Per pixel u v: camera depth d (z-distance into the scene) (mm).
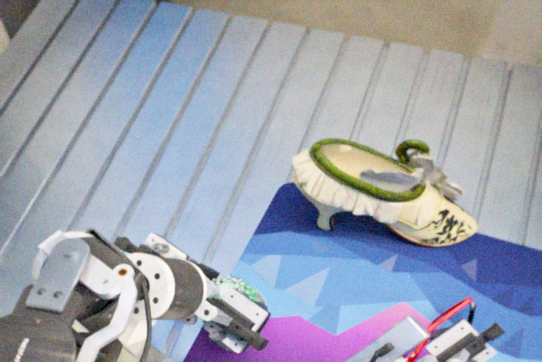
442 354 542
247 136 802
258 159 785
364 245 726
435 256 719
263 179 771
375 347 487
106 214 749
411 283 703
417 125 808
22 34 888
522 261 715
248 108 823
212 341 673
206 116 817
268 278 707
